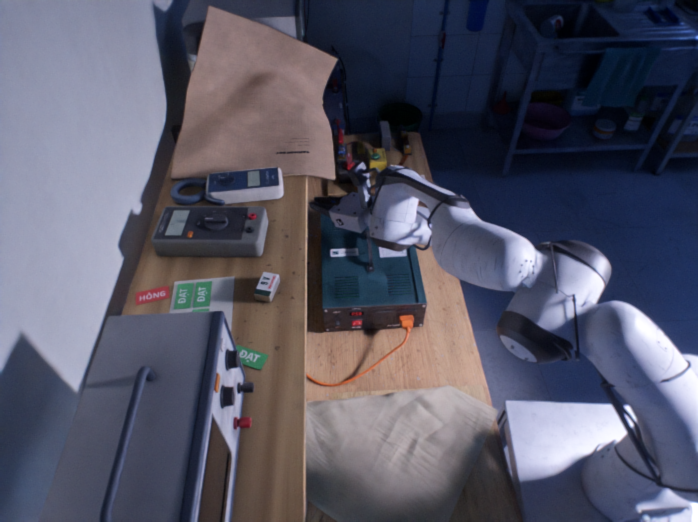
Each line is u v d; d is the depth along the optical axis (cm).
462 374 117.0
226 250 79.9
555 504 104.9
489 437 106.6
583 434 115.2
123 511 41.0
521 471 109.6
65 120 66.0
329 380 116.3
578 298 75.0
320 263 141.4
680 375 71.9
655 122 269.5
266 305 74.5
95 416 46.6
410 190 97.3
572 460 111.1
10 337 53.0
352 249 130.8
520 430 115.9
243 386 61.0
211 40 101.7
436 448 104.9
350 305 118.3
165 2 110.2
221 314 54.5
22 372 54.7
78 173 68.8
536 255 78.5
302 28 121.2
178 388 48.5
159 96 103.5
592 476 104.7
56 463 60.3
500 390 198.0
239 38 106.1
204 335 52.7
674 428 74.7
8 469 51.7
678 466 75.0
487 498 98.2
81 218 69.1
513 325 75.9
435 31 277.0
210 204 90.3
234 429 58.1
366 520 95.6
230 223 81.4
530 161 300.4
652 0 257.8
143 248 82.8
